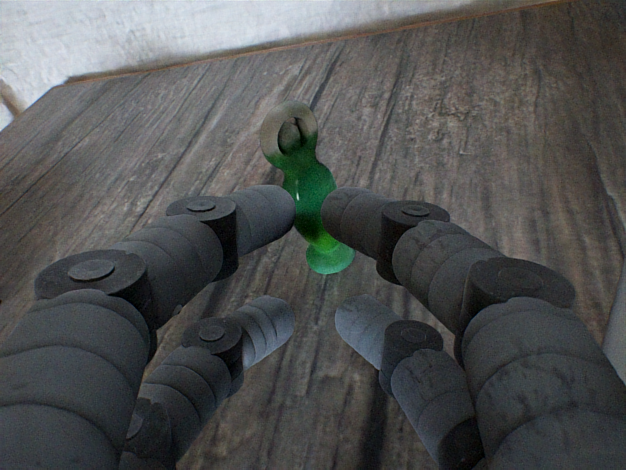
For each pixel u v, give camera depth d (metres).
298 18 0.396
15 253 0.269
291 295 0.192
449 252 0.091
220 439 0.155
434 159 0.231
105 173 0.310
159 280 0.084
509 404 0.057
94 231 0.264
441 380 0.109
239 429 0.156
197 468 0.150
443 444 0.098
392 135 0.255
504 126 0.235
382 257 0.110
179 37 0.434
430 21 0.374
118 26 0.440
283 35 0.410
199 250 0.096
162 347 0.190
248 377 0.170
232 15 0.407
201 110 0.341
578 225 0.179
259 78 0.354
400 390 0.115
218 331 0.123
